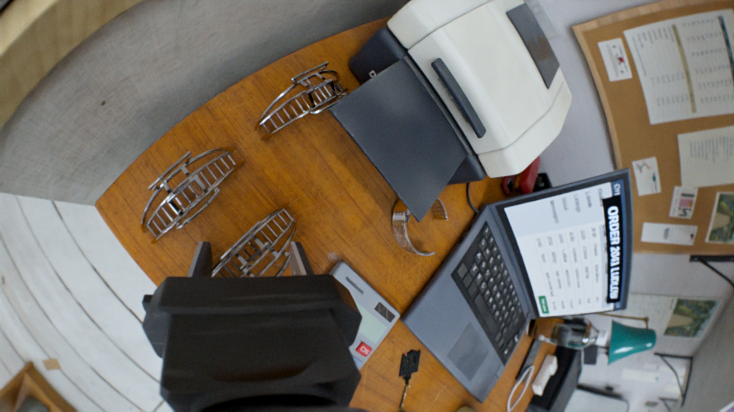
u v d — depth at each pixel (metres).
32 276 0.332
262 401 0.067
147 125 0.171
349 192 0.257
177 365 0.067
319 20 0.248
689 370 0.295
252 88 0.204
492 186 0.395
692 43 0.098
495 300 0.371
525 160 0.218
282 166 0.221
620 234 0.256
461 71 0.185
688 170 0.215
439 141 0.227
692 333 0.305
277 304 0.110
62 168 0.091
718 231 0.183
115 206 0.140
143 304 0.092
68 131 0.078
